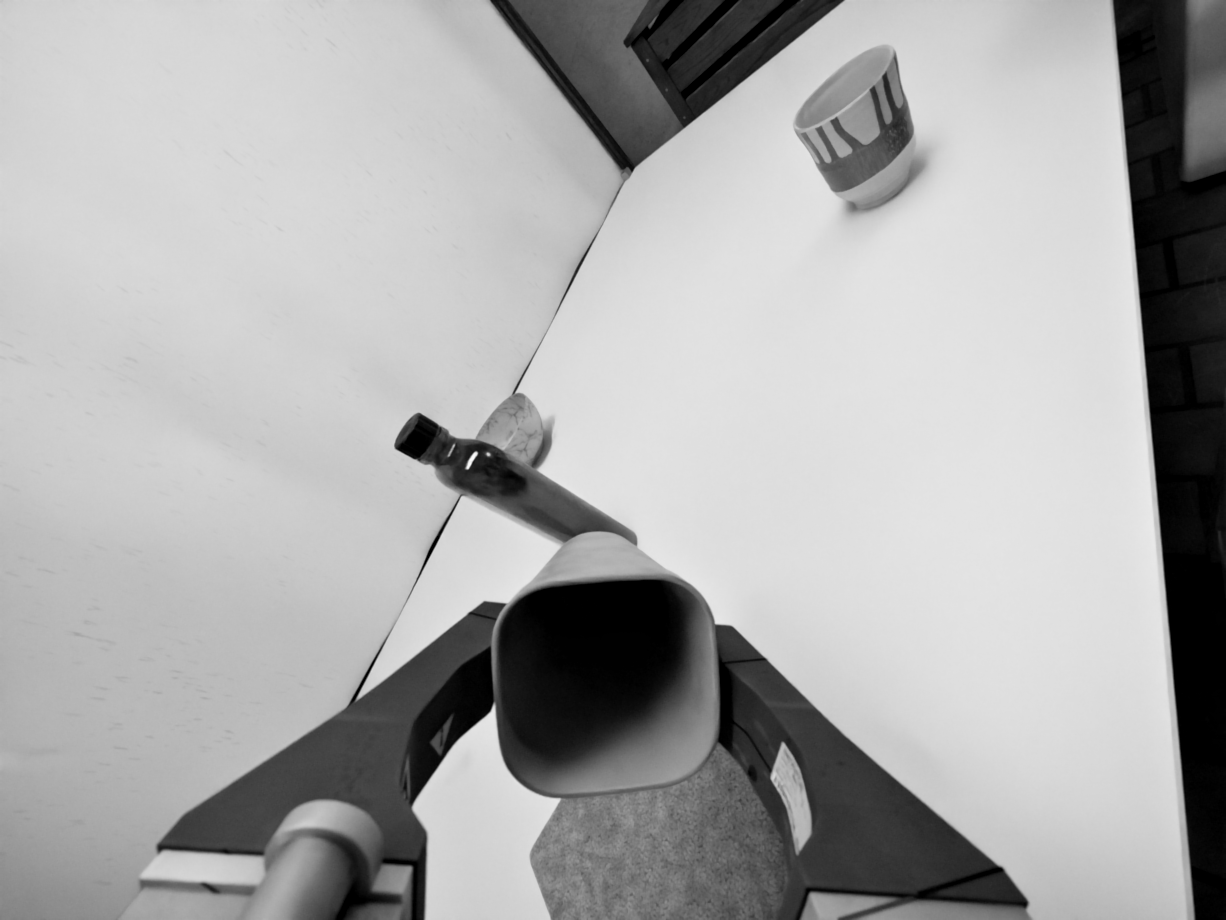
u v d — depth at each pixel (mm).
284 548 619
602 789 129
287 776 86
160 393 555
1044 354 257
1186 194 876
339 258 686
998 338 279
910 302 338
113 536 516
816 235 458
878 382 322
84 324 513
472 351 819
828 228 450
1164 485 698
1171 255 842
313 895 62
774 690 126
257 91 626
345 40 710
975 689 207
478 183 846
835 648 255
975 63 422
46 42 506
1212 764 550
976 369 279
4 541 469
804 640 269
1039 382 251
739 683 130
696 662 144
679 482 414
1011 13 422
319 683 647
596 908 270
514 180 897
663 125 1714
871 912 77
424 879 81
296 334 646
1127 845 159
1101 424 223
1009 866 175
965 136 384
